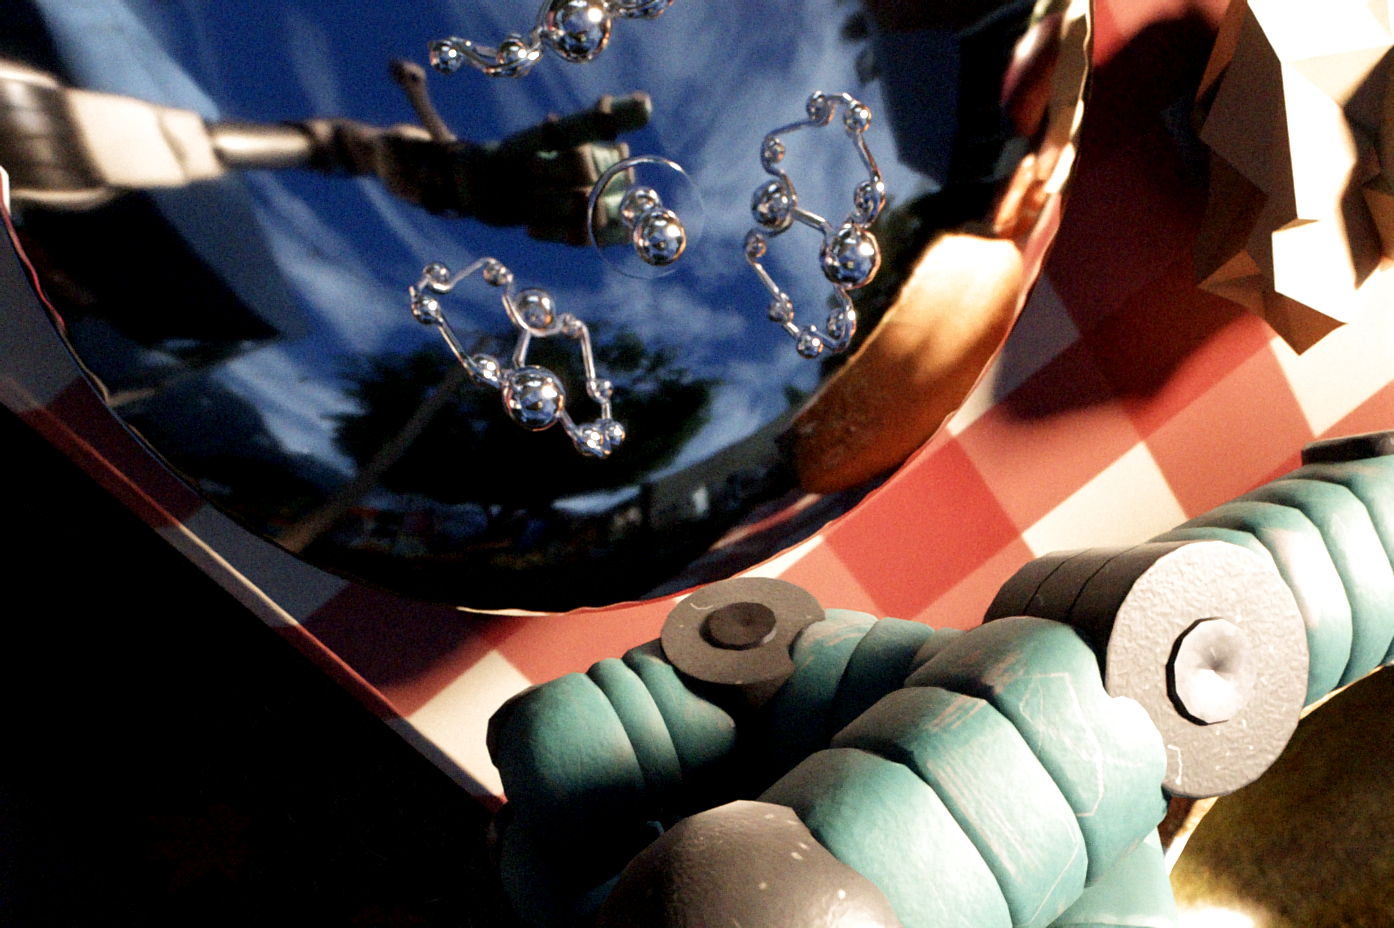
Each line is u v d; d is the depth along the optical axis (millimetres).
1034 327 332
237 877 1425
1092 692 115
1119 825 118
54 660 783
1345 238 306
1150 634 116
